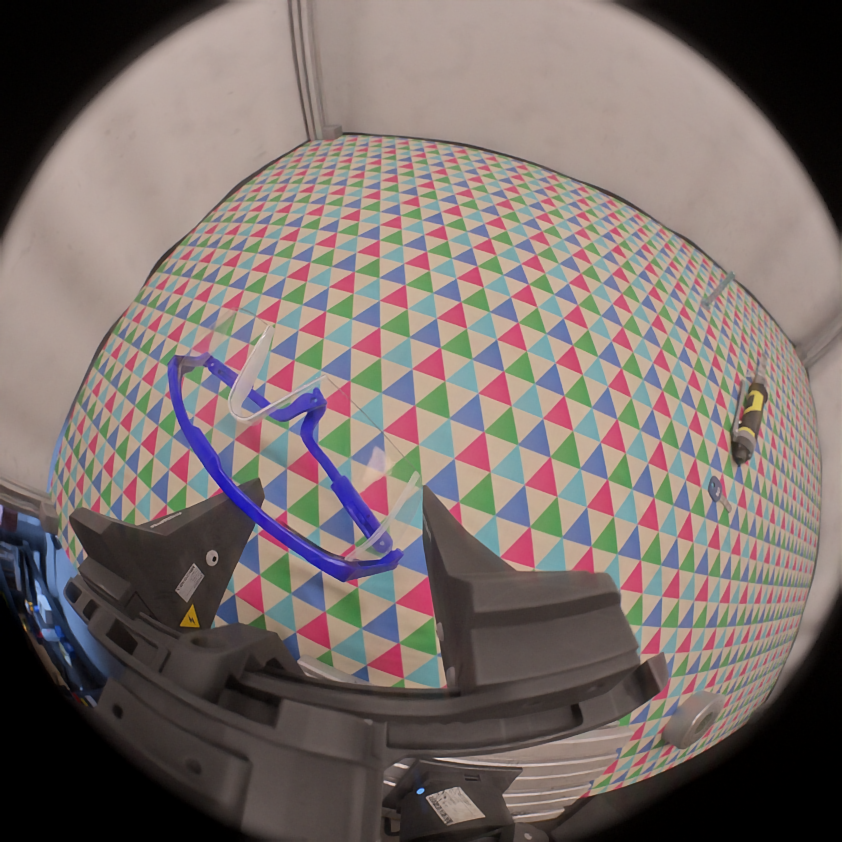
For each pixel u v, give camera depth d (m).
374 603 0.172
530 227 0.303
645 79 0.138
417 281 0.263
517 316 0.252
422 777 0.085
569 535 0.189
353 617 0.168
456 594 0.057
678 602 0.162
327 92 0.335
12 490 0.086
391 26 0.181
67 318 0.175
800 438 0.216
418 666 0.156
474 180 0.341
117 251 0.209
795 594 0.122
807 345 0.264
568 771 0.082
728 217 0.250
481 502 0.197
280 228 0.297
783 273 0.225
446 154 0.376
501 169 0.362
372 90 0.322
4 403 0.086
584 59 0.159
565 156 0.344
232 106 0.230
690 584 0.167
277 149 0.377
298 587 0.173
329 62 0.265
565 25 0.107
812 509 0.169
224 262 0.279
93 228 0.152
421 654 0.160
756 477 0.199
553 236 0.299
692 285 0.296
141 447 0.201
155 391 0.221
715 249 0.320
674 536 0.184
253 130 0.303
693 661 0.135
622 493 0.199
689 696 0.116
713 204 0.257
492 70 0.245
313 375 0.228
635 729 0.114
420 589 0.176
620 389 0.230
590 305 0.262
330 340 0.239
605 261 0.290
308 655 0.154
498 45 0.193
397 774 0.091
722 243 0.298
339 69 0.284
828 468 0.170
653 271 0.295
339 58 0.258
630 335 0.252
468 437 0.213
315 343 0.238
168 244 0.296
